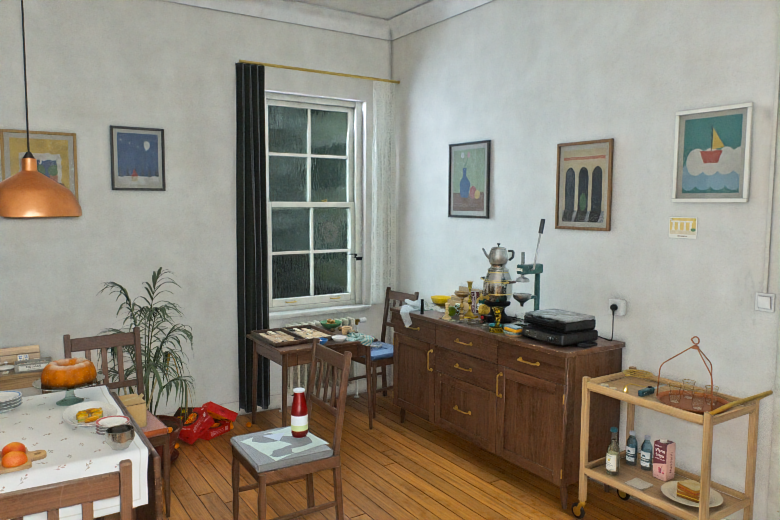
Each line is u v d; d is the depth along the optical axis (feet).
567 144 12.040
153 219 14.038
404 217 16.933
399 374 14.757
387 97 16.646
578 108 11.872
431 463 12.702
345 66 16.386
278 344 13.481
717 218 9.713
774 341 9.085
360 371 17.357
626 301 11.161
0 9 12.178
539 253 12.864
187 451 13.243
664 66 10.353
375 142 16.703
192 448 13.406
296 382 15.932
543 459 10.994
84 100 13.099
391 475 12.133
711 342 9.878
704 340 9.974
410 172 16.607
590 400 10.880
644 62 10.659
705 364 8.999
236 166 14.664
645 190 10.747
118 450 7.098
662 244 10.520
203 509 10.749
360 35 16.560
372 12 15.965
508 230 13.596
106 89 13.312
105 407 8.367
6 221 12.499
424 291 16.303
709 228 9.827
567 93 12.078
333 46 16.152
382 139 16.690
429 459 12.900
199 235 14.629
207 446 13.521
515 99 13.252
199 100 14.394
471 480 11.933
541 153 12.702
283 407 13.344
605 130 11.381
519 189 13.265
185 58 14.153
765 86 9.040
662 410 9.053
